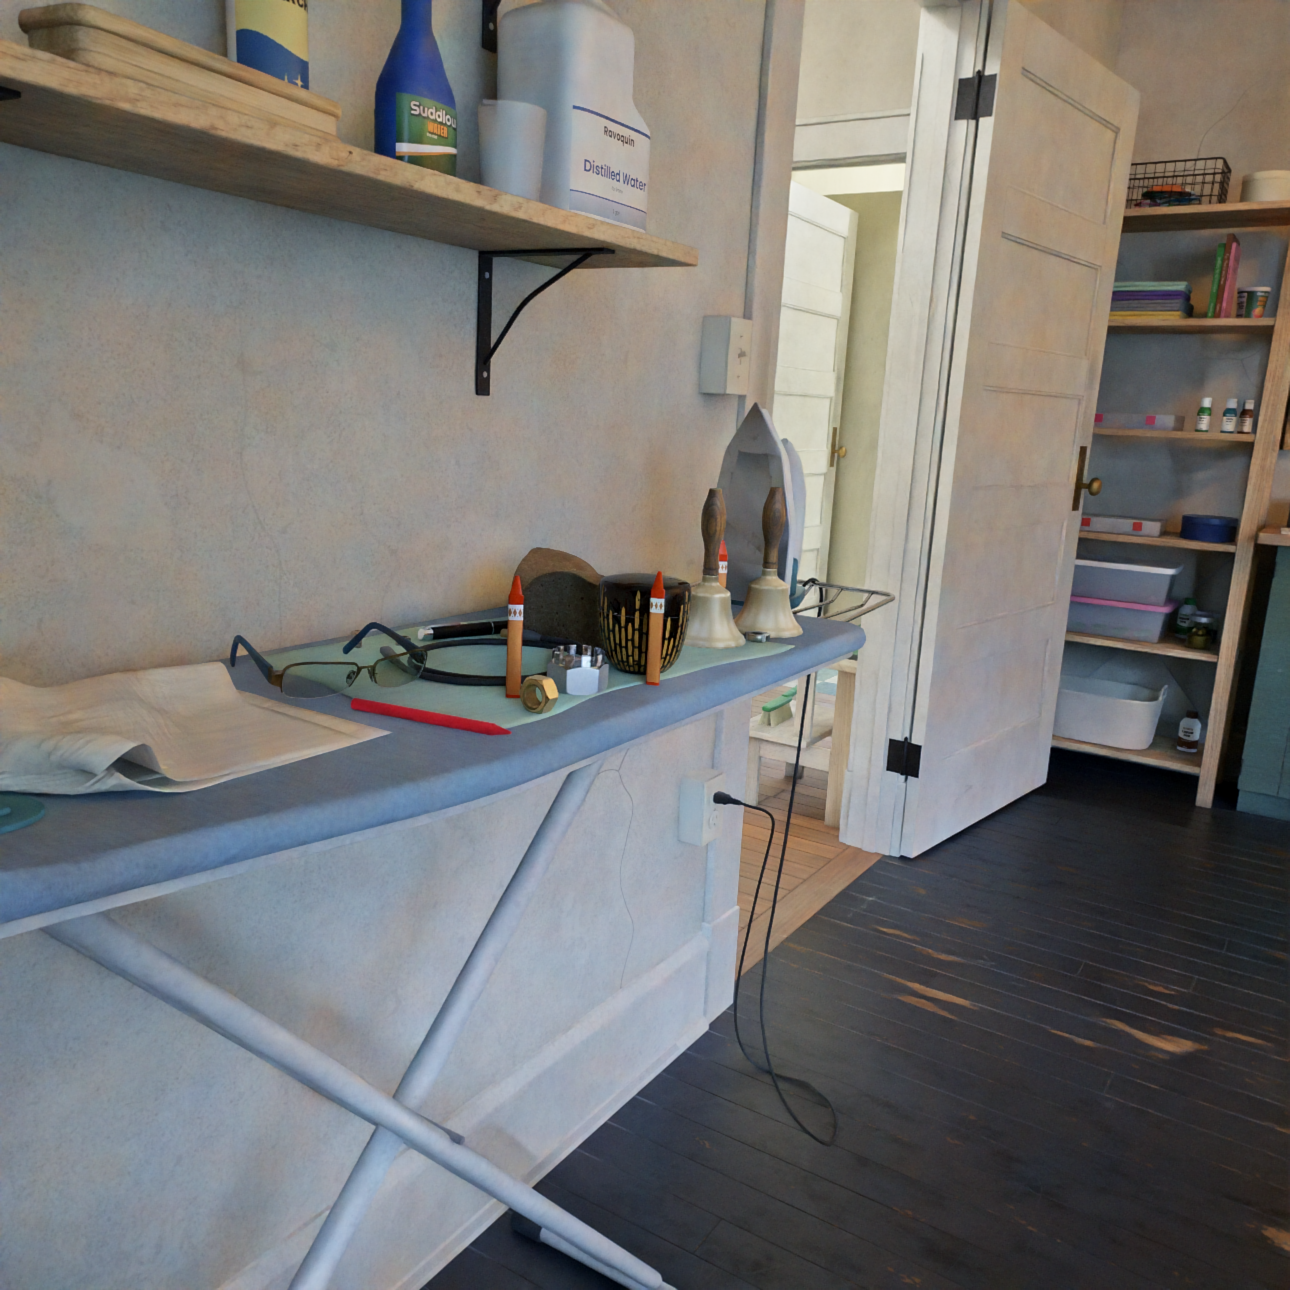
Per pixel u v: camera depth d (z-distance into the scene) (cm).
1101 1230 163.2
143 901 105.3
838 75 413.6
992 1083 196.9
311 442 113.5
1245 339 357.3
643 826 182.7
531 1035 164.1
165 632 102.7
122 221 93.7
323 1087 87.7
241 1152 120.4
